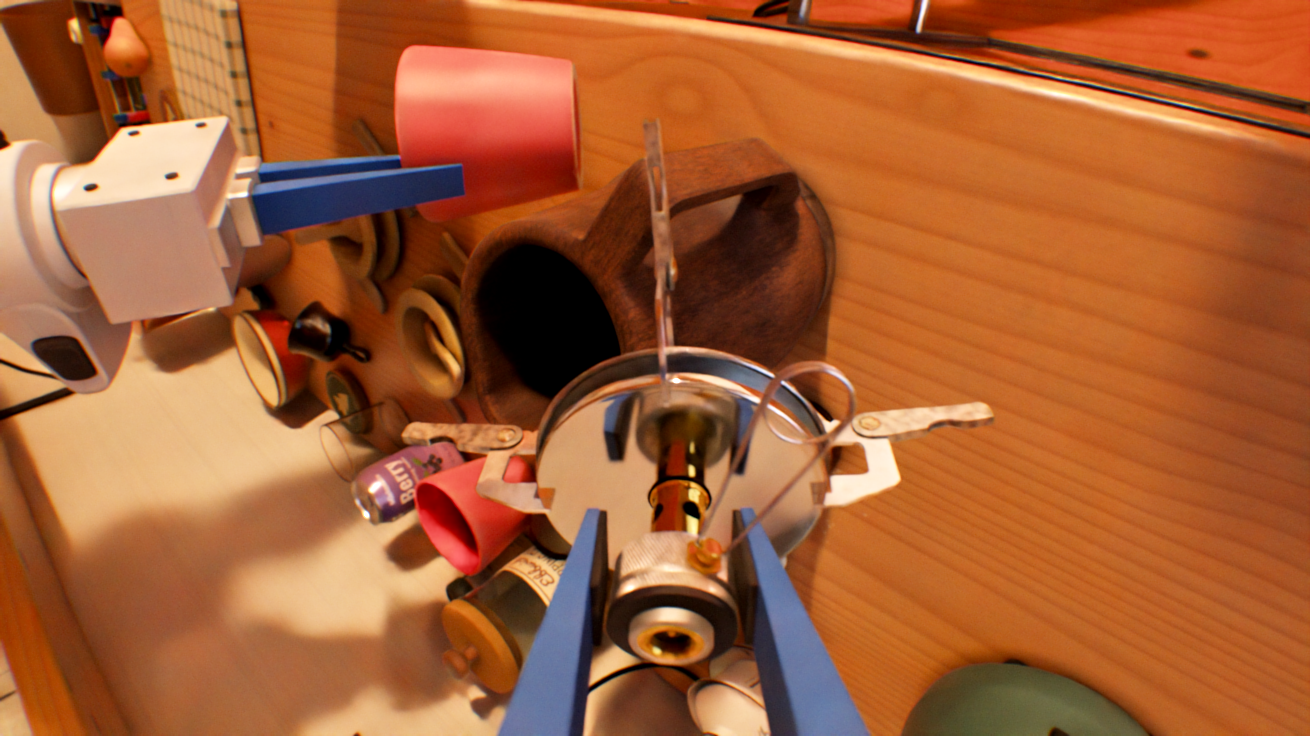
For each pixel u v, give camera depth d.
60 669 0.410
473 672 0.588
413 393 0.772
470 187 0.364
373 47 0.562
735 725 0.473
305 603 0.698
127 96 1.640
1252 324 0.243
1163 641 0.314
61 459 0.847
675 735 0.610
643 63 0.389
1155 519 0.296
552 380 0.336
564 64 0.360
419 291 0.605
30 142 0.276
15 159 0.262
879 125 0.315
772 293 0.296
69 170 0.283
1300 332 0.232
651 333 0.248
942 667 0.419
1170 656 0.314
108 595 0.674
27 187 0.269
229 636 0.652
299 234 0.695
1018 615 0.367
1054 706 0.334
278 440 0.926
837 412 0.399
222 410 0.974
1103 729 0.320
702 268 0.270
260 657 0.636
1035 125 0.269
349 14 0.567
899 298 0.344
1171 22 0.829
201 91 0.864
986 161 0.289
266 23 0.677
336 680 0.625
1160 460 0.286
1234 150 0.226
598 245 0.236
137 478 0.832
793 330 0.317
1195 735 0.319
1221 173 0.231
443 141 0.342
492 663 0.544
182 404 0.977
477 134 0.344
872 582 0.431
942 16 1.024
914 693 0.444
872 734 0.488
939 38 0.700
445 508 0.671
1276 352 0.240
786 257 0.297
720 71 0.359
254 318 0.877
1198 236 0.244
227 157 0.331
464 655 0.547
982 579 0.374
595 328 0.364
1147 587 0.310
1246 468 0.262
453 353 0.600
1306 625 0.266
